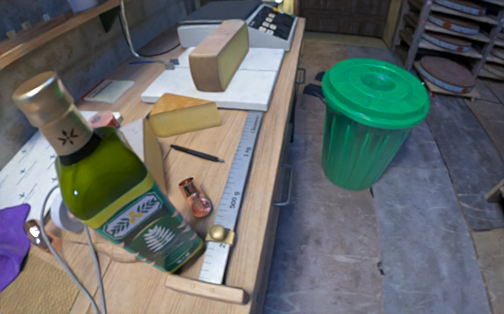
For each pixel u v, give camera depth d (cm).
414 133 169.4
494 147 157.5
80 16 45.8
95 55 65.5
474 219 113.2
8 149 39.1
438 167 144.0
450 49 210.9
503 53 204.7
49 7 45.0
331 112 105.7
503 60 208.5
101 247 26.5
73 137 11.9
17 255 22.9
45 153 39.2
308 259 103.8
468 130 172.1
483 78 245.9
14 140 40.7
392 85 100.8
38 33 36.5
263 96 51.7
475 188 129.3
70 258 26.0
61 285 22.7
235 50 57.2
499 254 95.3
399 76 106.1
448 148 157.0
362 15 302.7
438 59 228.4
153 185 17.2
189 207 32.5
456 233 108.2
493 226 108.2
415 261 99.5
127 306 22.7
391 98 91.4
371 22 307.5
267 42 72.9
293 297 90.5
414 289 89.4
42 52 46.0
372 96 92.4
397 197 128.4
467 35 200.4
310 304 88.0
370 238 110.7
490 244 100.5
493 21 183.0
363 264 100.8
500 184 111.2
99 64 68.0
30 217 28.1
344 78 102.8
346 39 309.5
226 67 52.4
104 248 26.2
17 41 32.1
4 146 38.1
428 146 158.9
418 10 248.4
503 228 106.9
